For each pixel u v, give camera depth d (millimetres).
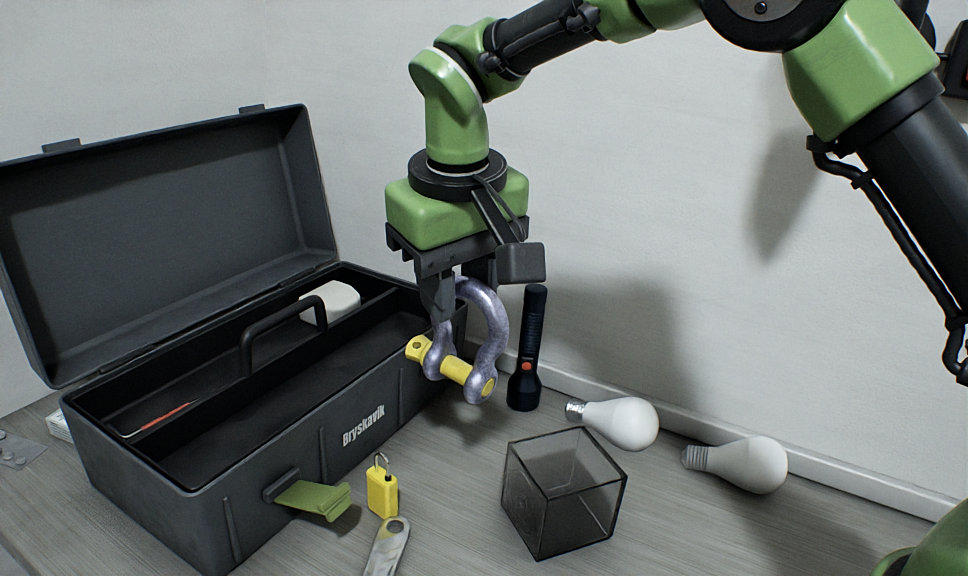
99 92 631
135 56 656
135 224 617
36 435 604
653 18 280
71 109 609
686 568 519
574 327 731
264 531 505
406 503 574
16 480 543
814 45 230
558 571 512
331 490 482
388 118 758
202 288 695
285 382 625
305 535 527
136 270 622
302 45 785
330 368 654
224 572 471
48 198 536
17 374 632
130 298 617
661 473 632
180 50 705
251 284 725
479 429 683
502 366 787
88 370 536
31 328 529
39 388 660
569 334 738
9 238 508
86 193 568
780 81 524
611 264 678
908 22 219
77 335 568
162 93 702
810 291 576
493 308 472
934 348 532
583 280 703
